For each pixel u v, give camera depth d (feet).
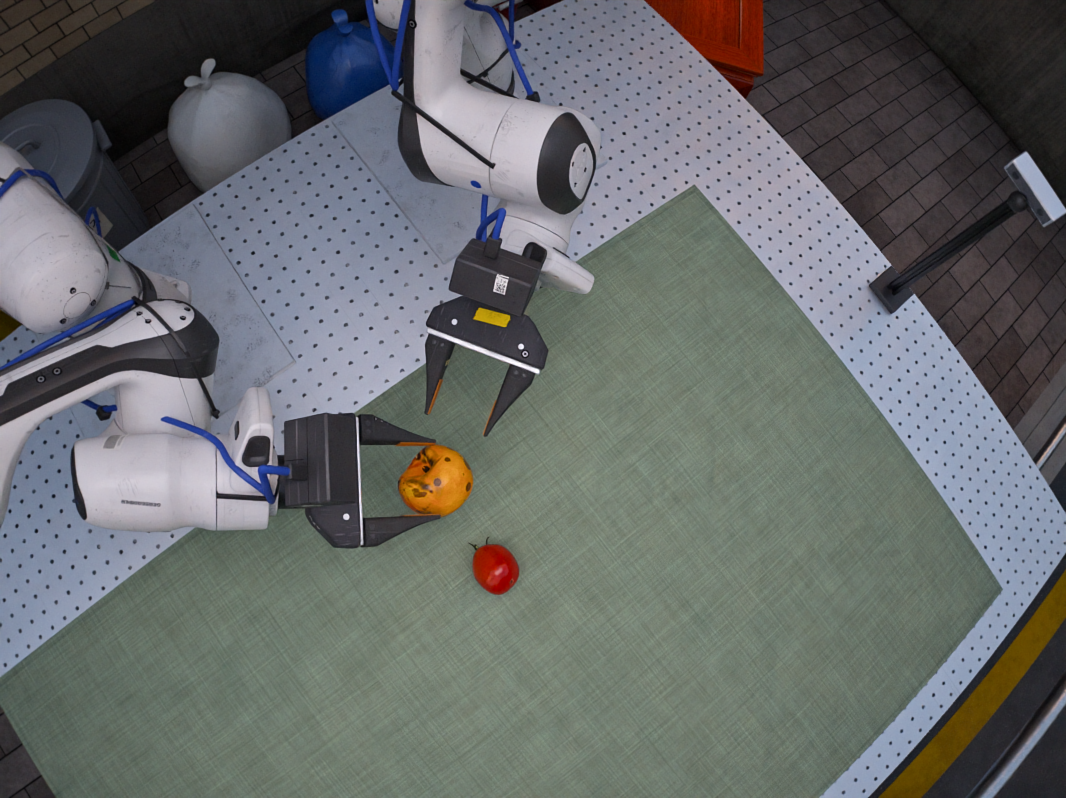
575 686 2.616
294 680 2.500
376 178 3.037
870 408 3.053
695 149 3.296
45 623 2.415
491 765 2.504
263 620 2.542
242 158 5.284
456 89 1.858
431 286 2.960
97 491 1.577
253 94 5.140
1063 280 6.760
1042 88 6.381
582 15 3.446
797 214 3.273
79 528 2.533
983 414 3.131
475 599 2.658
